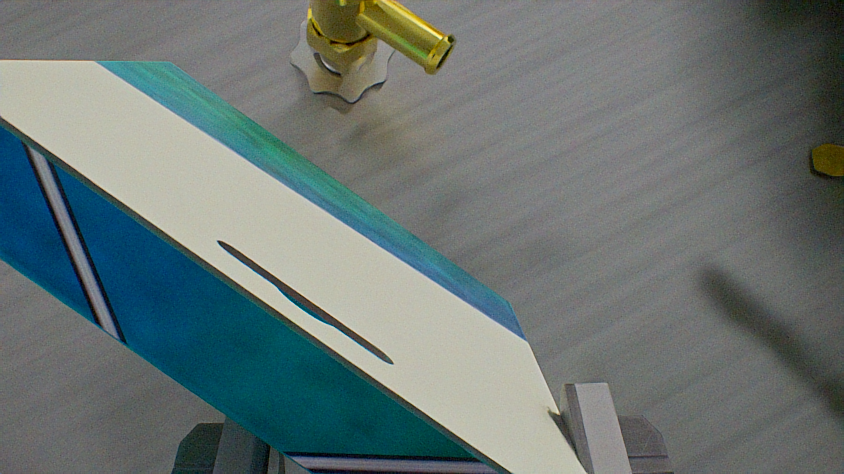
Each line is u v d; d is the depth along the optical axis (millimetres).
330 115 446
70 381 415
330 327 146
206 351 163
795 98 460
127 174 148
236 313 163
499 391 178
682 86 458
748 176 450
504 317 255
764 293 439
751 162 452
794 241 445
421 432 165
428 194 441
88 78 190
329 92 447
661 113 455
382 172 442
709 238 443
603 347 430
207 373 164
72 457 408
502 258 436
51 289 162
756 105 458
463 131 448
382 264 214
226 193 179
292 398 164
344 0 387
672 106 456
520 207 442
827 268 443
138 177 151
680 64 461
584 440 174
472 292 258
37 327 419
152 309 163
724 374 430
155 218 138
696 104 457
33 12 450
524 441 159
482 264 435
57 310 421
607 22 463
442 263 269
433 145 446
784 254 443
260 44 452
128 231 161
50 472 406
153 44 449
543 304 433
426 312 199
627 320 433
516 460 146
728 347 433
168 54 449
